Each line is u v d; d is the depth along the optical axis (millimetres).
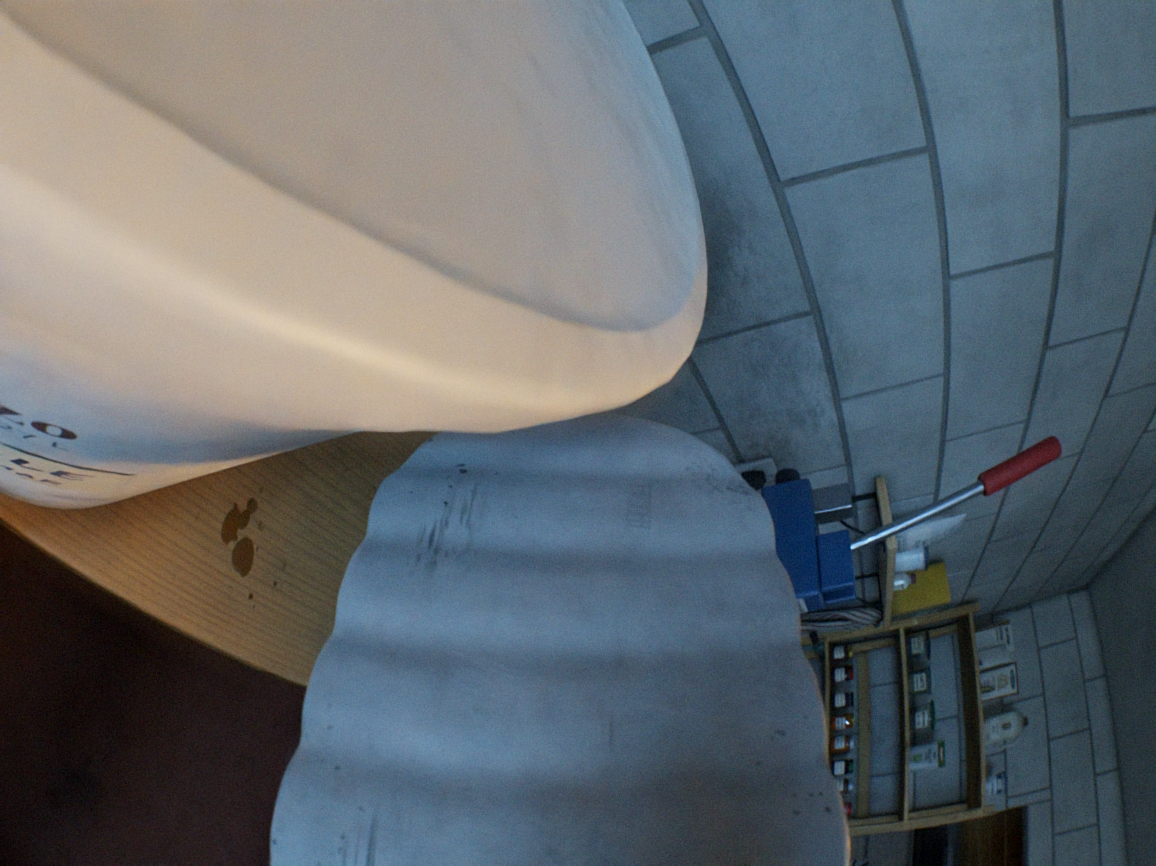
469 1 71
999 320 662
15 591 584
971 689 1529
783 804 62
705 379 891
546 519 111
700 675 82
